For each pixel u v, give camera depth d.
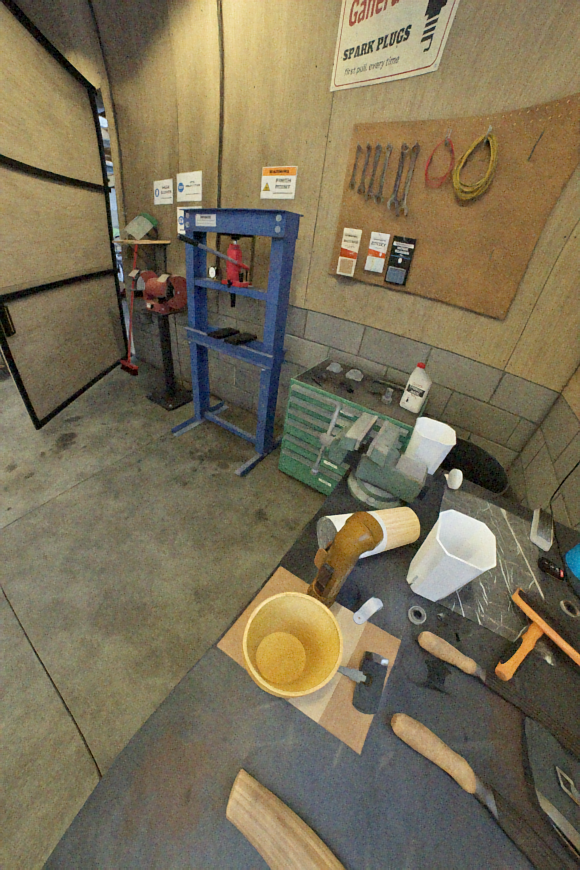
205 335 1.747
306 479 1.782
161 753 0.259
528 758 0.275
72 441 1.951
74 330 2.214
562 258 0.946
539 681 0.339
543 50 0.789
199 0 1.232
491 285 1.133
